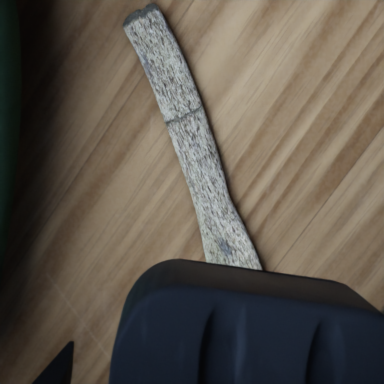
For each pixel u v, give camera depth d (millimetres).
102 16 339
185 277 119
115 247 382
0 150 307
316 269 406
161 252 387
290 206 390
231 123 368
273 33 355
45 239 374
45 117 352
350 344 117
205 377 116
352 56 366
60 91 349
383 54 368
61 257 379
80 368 404
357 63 368
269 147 376
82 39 342
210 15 347
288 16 354
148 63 344
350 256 407
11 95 302
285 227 394
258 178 381
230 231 382
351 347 117
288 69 363
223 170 376
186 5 344
